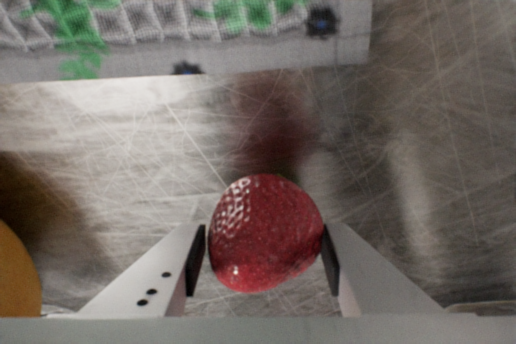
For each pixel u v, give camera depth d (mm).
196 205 187
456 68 138
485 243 198
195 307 245
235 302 240
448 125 154
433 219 188
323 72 141
